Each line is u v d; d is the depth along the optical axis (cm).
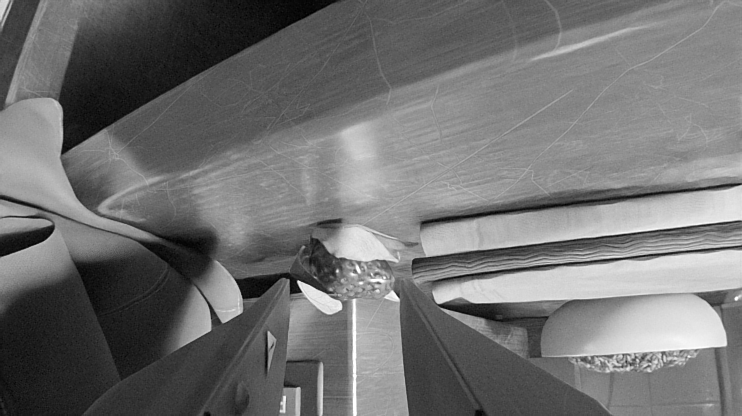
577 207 15.2
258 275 28.7
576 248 16.4
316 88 10.8
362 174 13.0
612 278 19.9
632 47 7.5
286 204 15.5
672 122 10.0
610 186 14.1
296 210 16.1
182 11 66.0
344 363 22.4
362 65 10.2
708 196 13.8
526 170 12.9
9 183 14.5
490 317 58.9
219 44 72.3
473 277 18.5
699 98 9.0
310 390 22.9
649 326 31.7
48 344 12.5
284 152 11.6
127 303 17.8
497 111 9.7
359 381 22.3
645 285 22.4
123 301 17.4
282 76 11.6
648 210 14.4
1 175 14.0
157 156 14.2
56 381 12.9
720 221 14.6
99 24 53.1
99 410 6.2
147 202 15.1
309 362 23.4
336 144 11.2
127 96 55.9
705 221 14.6
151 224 17.6
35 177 14.4
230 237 19.6
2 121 15.7
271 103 11.6
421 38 9.4
